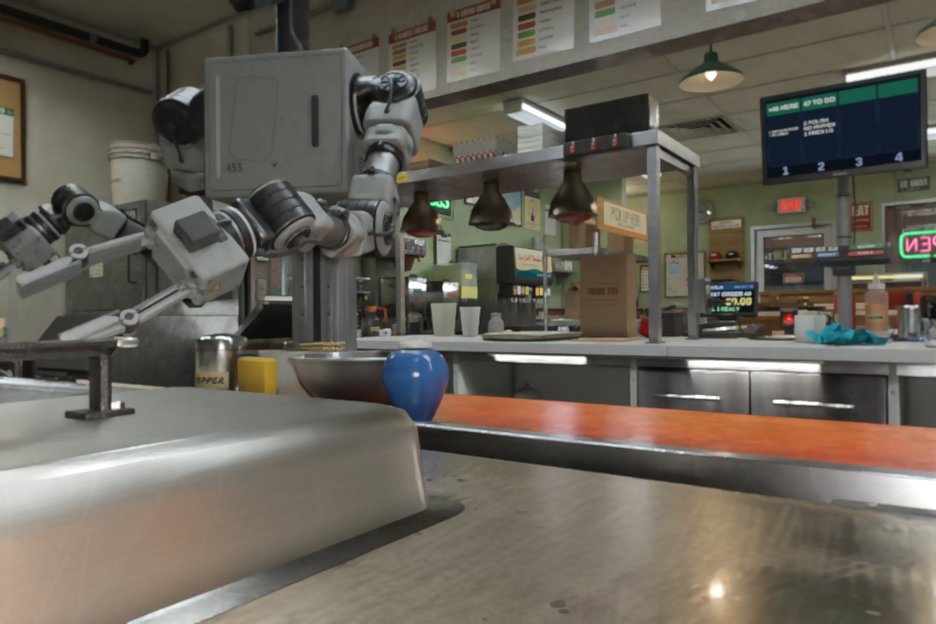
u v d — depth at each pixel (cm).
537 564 32.4
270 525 31.6
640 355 187.7
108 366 37.9
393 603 28.1
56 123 371.6
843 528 37.5
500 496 44.7
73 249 67.9
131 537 26.4
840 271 198.0
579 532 37.1
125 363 318.9
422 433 69.8
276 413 38.2
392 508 38.4
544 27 266.1
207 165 131.3
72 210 127.0
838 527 37.6
